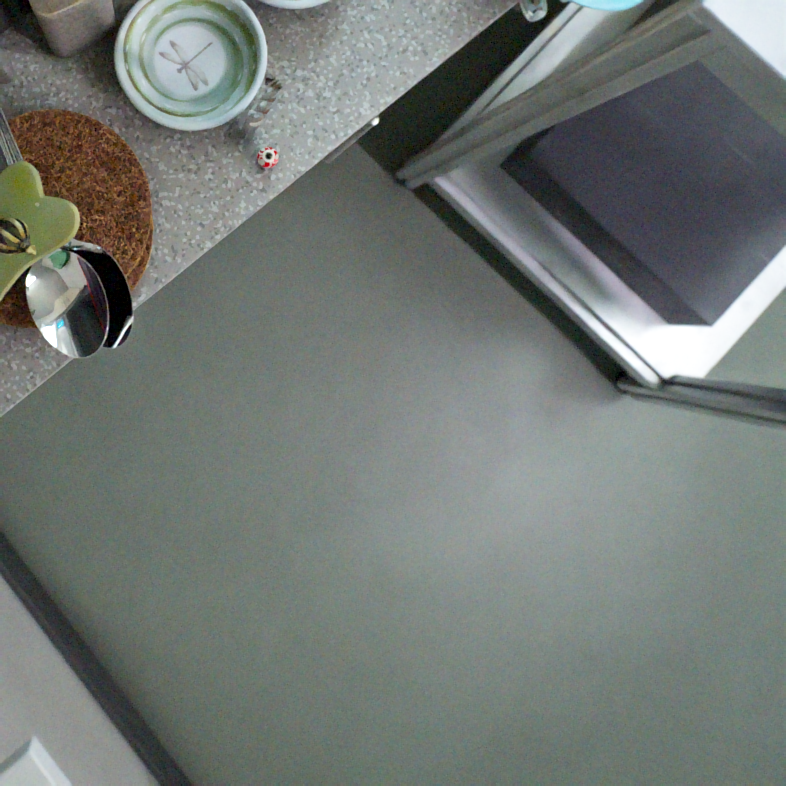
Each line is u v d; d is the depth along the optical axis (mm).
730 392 1140
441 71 1463
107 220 498
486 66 1465
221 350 1415
